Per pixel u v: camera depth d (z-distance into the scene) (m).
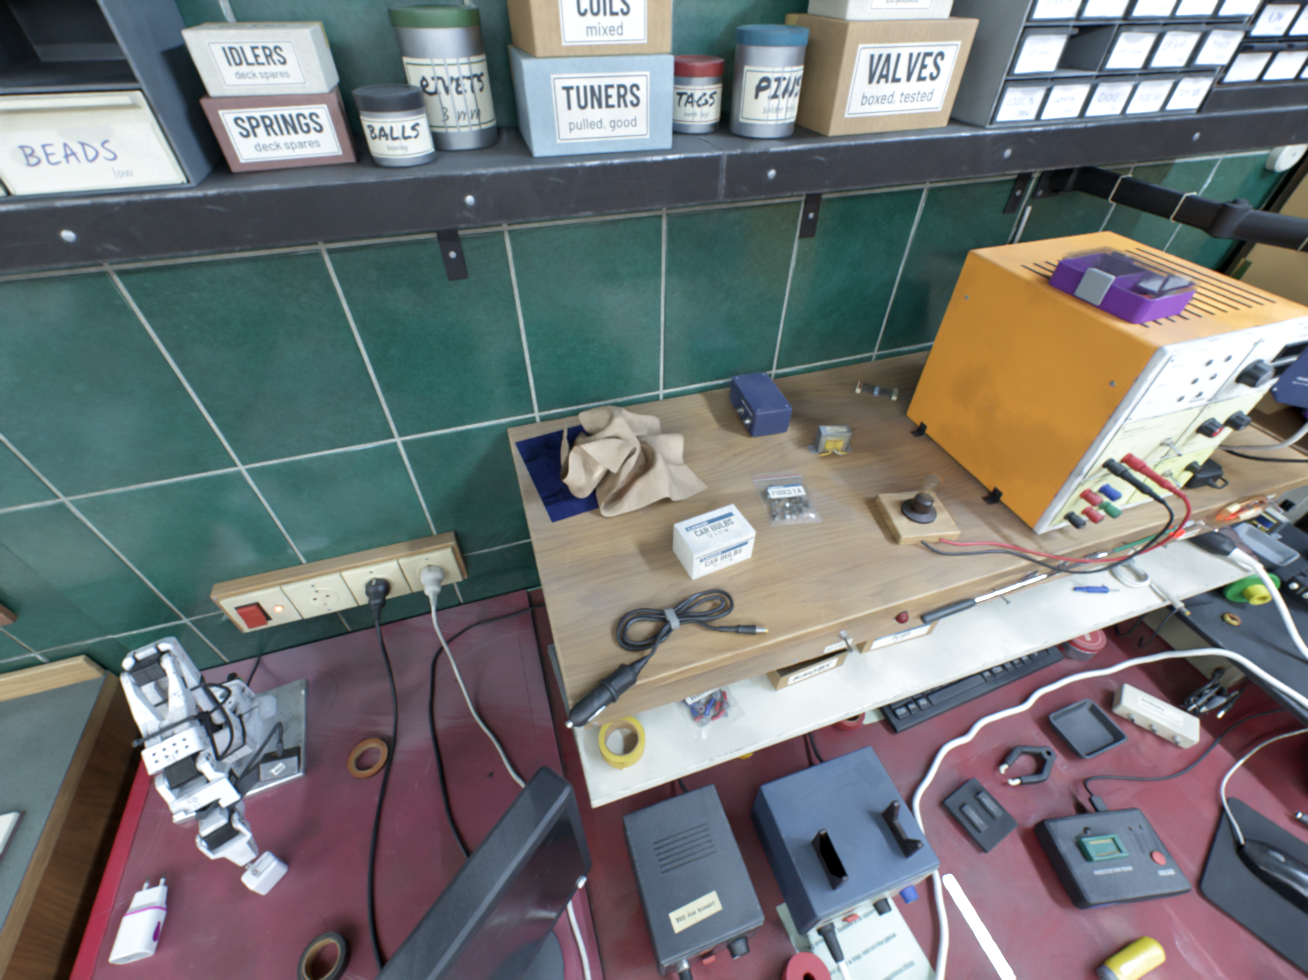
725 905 0.657
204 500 0.767
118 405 0.654
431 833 0.792
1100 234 0.734
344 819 0.804
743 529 0.633
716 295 0.810
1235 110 0.689
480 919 0.456
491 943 0.498
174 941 0.703
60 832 0.767
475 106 0.498
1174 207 0.725
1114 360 0.557
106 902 0.731
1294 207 0.996
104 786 0.853
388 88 0.460
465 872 0.475
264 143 0.451
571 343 0.787
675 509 0.719
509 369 0.783
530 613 1.061
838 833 0.690
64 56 0.462
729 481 0.758
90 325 0.595
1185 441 0.642
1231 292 0.604
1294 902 0.733
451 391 0.777
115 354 0.619
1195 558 0.866
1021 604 0.802
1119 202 0.786
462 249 0.662
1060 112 0.615
